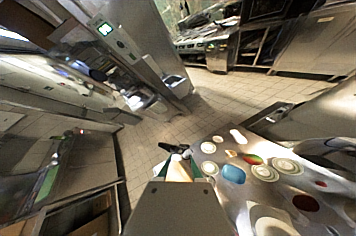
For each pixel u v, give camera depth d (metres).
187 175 0.421
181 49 2.272
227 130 0.540
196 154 0.539
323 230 0.267
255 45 1.394
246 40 1.481
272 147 0.415
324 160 0.600
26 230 0.755
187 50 2.158
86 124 1.913
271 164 0.386
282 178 0.353
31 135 1.582
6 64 1.745
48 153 1.561
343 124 0.242
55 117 1.530
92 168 1.379
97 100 2.775
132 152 1.893
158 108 1.277
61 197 0.958
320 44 0.924
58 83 2.249
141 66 0.733
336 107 0.228
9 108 1.190
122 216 1.285
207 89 1.998
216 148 0.511
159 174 0.138
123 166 1.786
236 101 1.536
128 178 1.587
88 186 1.172
